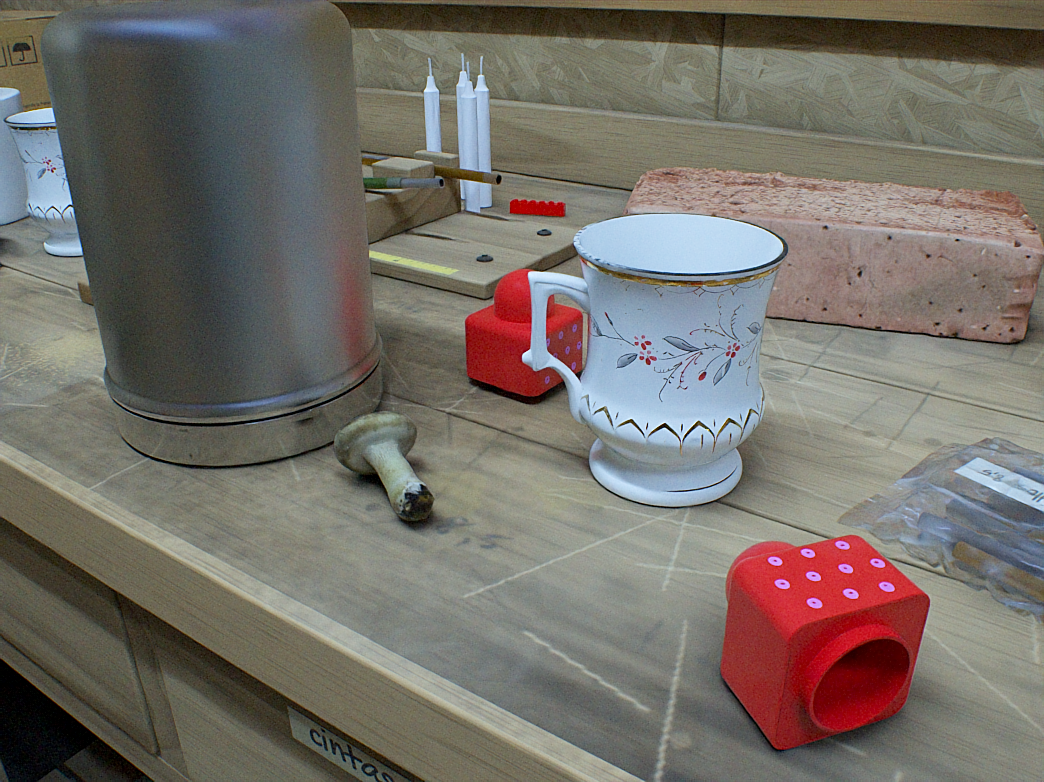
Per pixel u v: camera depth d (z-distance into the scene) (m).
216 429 0.400
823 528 0.364
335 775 0.369
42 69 1.150
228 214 0.363
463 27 0.922
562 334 0.464
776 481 0.396
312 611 0.322
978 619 0.312
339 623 0.316
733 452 0.401
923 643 0.302
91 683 0.500
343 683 0.313
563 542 0.358
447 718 0.284
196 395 0.394
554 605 0.323
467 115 0.739
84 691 0.512
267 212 0.370
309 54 0.361
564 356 0.471
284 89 0.356
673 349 0.344
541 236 0.688
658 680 0.289
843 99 0.736
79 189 0.372
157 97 0.339
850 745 0.264
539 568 0.343
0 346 0.542
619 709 0.278
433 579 0.338
